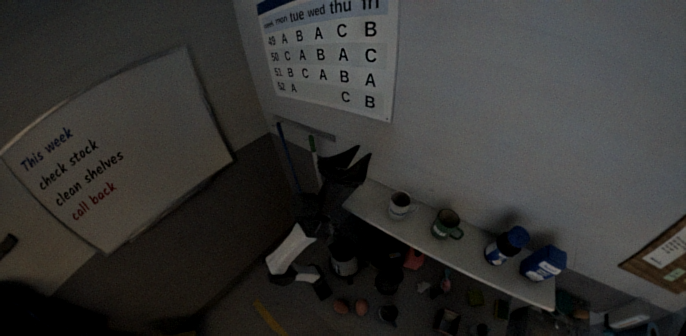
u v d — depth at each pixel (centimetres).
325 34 51.6
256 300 133.1
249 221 139.2
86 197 38.9
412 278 75.3
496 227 49.2
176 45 58.7
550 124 26.1
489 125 36.9
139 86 51.4
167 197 77.6
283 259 44.9
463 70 34.5
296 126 94.7
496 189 43.5
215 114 89.9
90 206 40.8
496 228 49.4
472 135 41.4
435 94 42.5
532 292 31.7
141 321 63.6
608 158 17.3
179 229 88.3
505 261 39.5
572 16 13.2
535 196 35.3
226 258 127.9
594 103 16.8
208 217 105.4
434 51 36.3
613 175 17.0
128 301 57.3
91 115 36.4
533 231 39.3
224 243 122.7
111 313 44.8
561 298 32.6
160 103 62.4
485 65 30.6
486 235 51.3
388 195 71.7
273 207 158.7
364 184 77.7
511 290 34.7
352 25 44.4
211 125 89.3
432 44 35.6
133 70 46.6
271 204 155.2
